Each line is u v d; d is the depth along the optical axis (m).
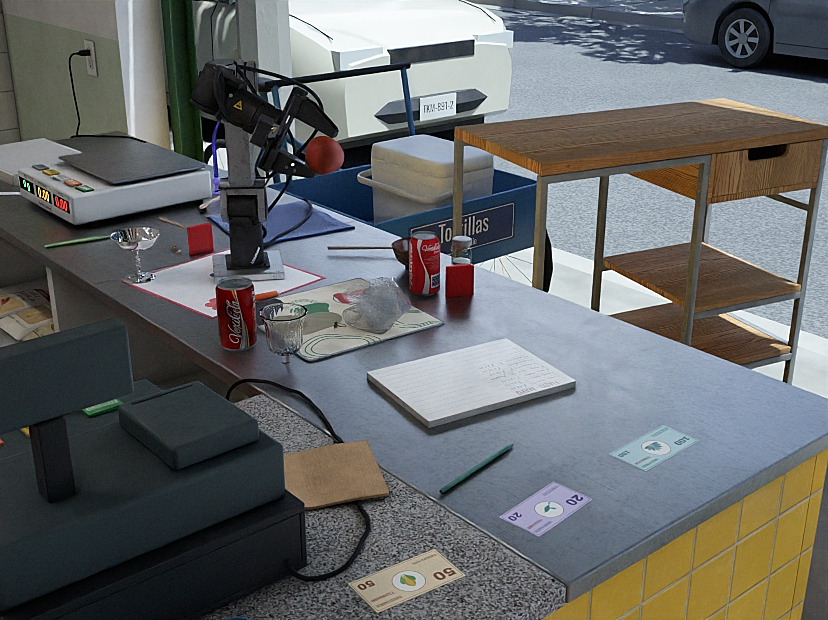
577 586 1.273
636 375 1.785
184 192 2.661
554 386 1.720
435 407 1.652
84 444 1.226
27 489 1.136
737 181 3.150
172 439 1.175
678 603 1.515
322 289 2.146
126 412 1.238
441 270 2.258
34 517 1.087
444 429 1.611
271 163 1.792
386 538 1.347
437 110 7.059
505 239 3.828
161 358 2.695
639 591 1.433
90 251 2.372
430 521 1.382
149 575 1.132
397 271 2.252
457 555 1.314
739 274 3.515
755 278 3.481
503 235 3.815
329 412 1.662
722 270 3.551
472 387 1.716
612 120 3.327
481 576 1.274
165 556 1.150
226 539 1.187
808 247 3.381
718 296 3.332
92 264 2.293
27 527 1.070
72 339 1.081
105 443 1.228
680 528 1.394
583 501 1.426
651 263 3.615
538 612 1.235
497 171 4.038
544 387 1.716
